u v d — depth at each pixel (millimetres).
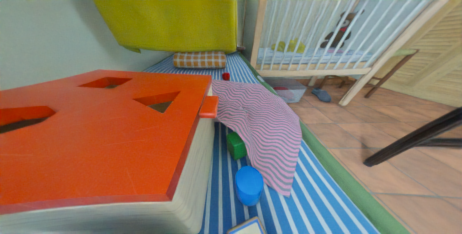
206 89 135
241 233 104
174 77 158
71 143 69
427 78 1266
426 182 634
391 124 976
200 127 109
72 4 388
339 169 199
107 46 471
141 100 114
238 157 187
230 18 410
